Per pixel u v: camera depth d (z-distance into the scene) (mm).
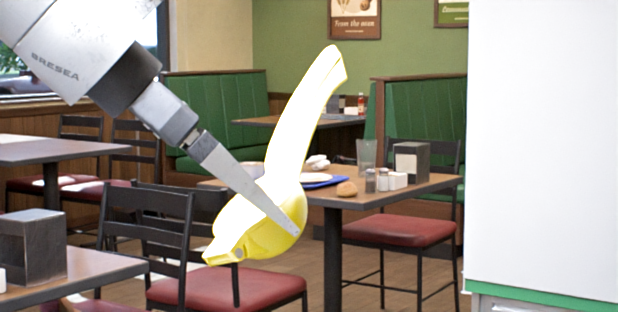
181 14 6716
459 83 6112
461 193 5171
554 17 1512
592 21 1476
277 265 5150
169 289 2890
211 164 570
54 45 559
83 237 5909
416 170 3337
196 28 6861
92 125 5431
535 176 1563
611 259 1501
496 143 1599
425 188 3336
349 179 3500
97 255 2238
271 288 2897
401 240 3709
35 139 5008
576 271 1539
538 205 1566
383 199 3087
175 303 2851
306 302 3053
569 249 1542
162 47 6729
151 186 2791
